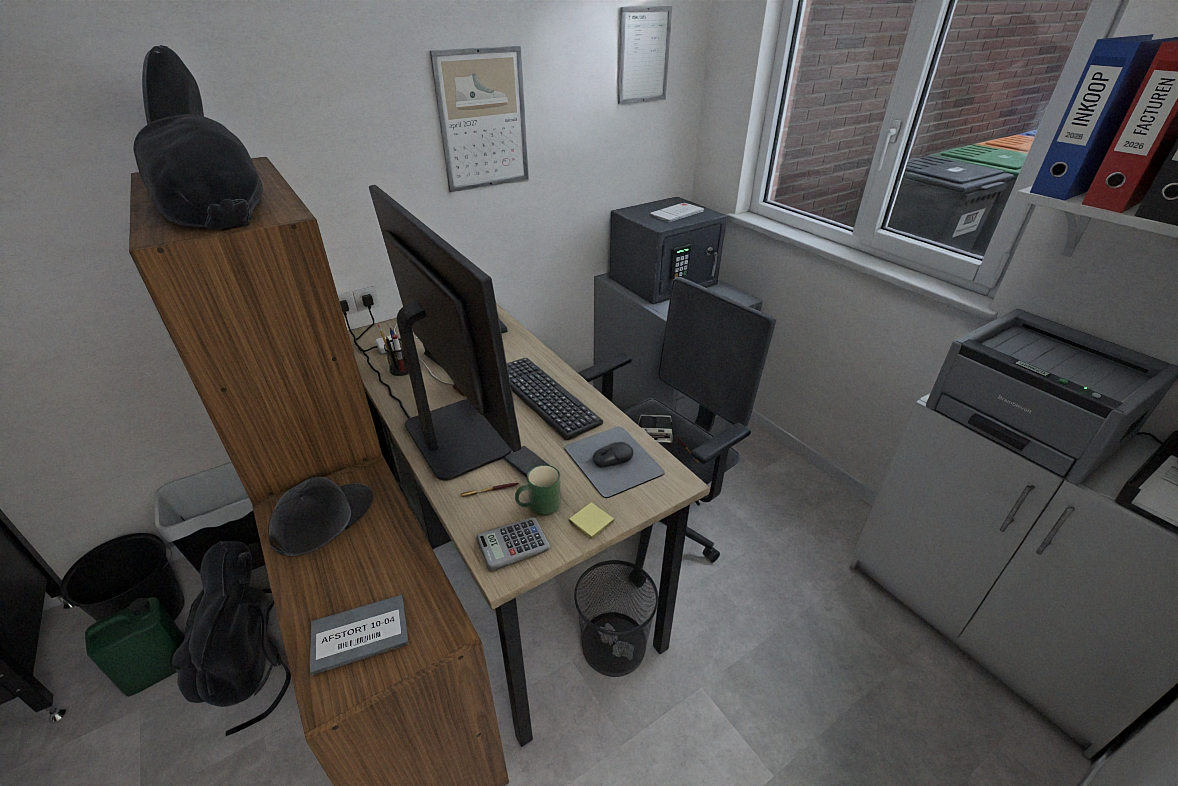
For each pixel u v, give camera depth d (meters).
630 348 2.612
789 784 1.586
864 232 2.151
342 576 1.323
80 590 1.880
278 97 1.691
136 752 1.657
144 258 1.126
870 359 2.230
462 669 1.194
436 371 1.906
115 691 1.801
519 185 2.252
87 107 1.481
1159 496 1.381
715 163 2.581
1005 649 1.723
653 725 1.714
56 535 1.945
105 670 1.694
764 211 2.540
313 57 1.690
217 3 1.520
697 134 2.612
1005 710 1.747
